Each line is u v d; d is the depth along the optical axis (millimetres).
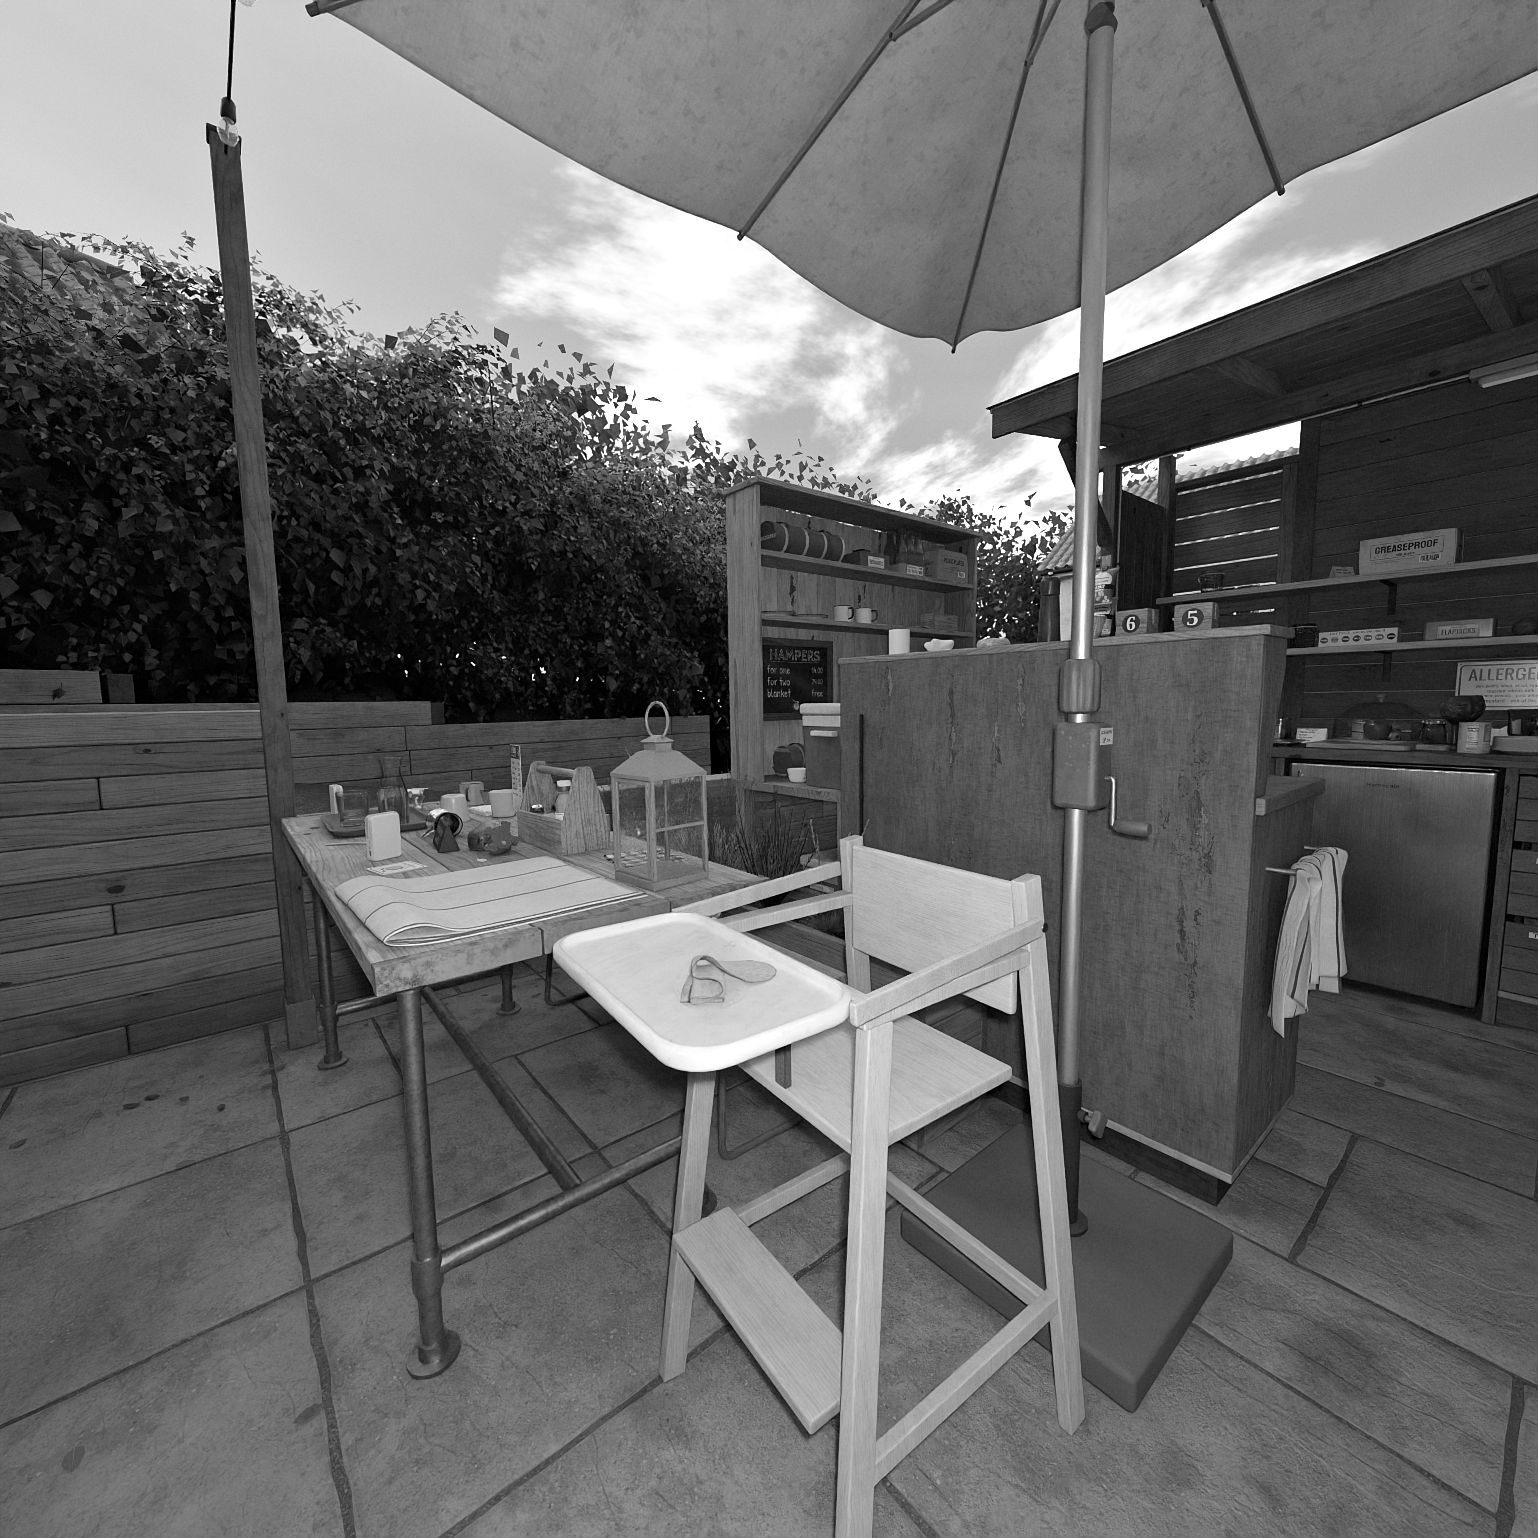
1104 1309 1148
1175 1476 959
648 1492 950
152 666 3759
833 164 1707
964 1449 997
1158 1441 1004
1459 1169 1569
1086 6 1436
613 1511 928
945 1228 1167
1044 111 1657
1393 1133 1698
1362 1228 1399
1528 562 2372
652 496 7131
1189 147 1645
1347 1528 898
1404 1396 1065
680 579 6839
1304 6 1364
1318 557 3022
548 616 6223
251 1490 960
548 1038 2245
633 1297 1262
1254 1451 989
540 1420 1047
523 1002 2519
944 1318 1210
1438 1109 1794
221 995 2300
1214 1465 972
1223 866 1381
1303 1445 996
